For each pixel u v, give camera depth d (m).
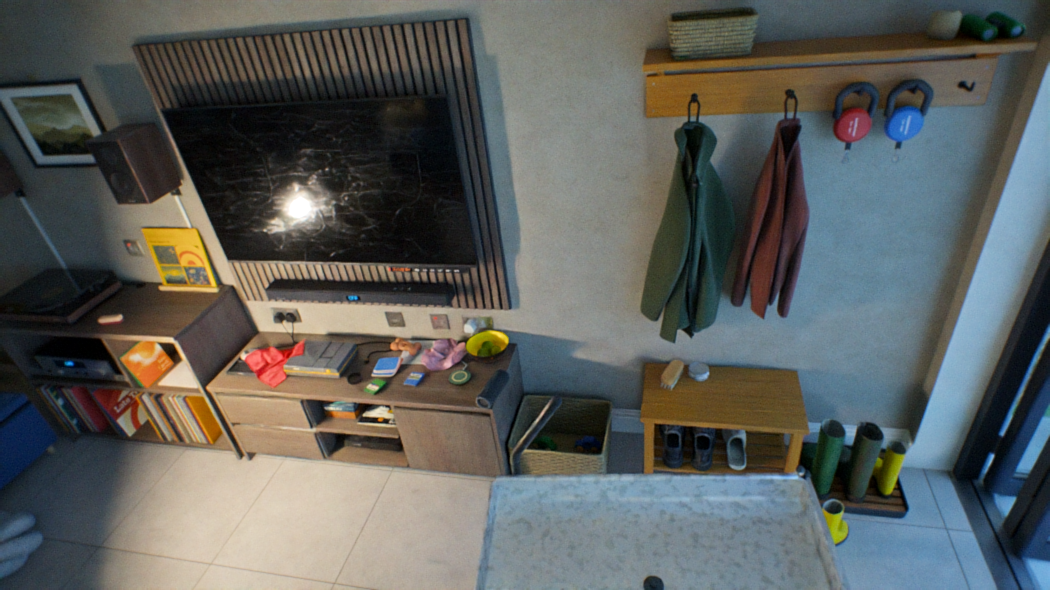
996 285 2.147
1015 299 2.161
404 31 2.147
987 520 2.440
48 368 3.111
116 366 3.036
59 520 2.953
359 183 2.442
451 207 2.415
